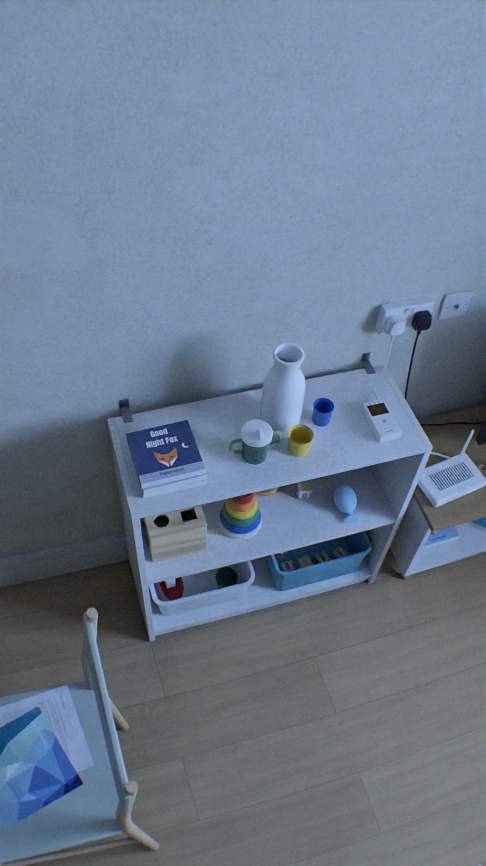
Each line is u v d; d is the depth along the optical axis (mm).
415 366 1992
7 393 1617
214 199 1374
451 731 1986
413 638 2179
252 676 2091
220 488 1628
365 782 1891
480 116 1377
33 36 1021
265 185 1381
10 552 2133
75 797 1441
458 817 1822
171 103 1186
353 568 2223
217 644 2154
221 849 1766
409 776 1901
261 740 1967
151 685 2062
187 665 2107
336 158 1374
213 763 1920
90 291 1463
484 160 1474
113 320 1544
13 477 1859
